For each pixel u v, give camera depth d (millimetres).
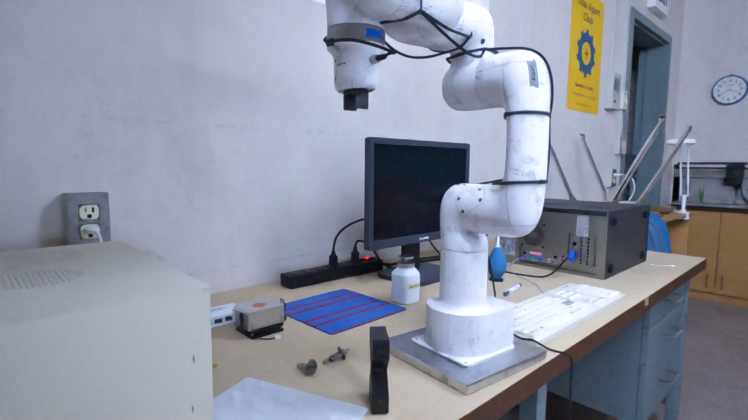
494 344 723
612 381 1420
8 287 442
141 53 954
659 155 3705
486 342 711
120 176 945
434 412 585
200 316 451
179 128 1021
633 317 1052
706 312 3266
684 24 3858
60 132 867
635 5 3013
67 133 875
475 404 606
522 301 1032
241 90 1117
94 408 391
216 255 1107
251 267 1177
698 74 3807
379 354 568
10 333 346
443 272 740
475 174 1861
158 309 422
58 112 862
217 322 884
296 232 1266
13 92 814
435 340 730
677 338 1606
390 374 690
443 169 1332
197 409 456
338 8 548
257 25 1133
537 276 1298
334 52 579
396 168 1192
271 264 1218
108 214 897
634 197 3863
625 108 2957
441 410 590
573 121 2483
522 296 1112
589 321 937
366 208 1137
